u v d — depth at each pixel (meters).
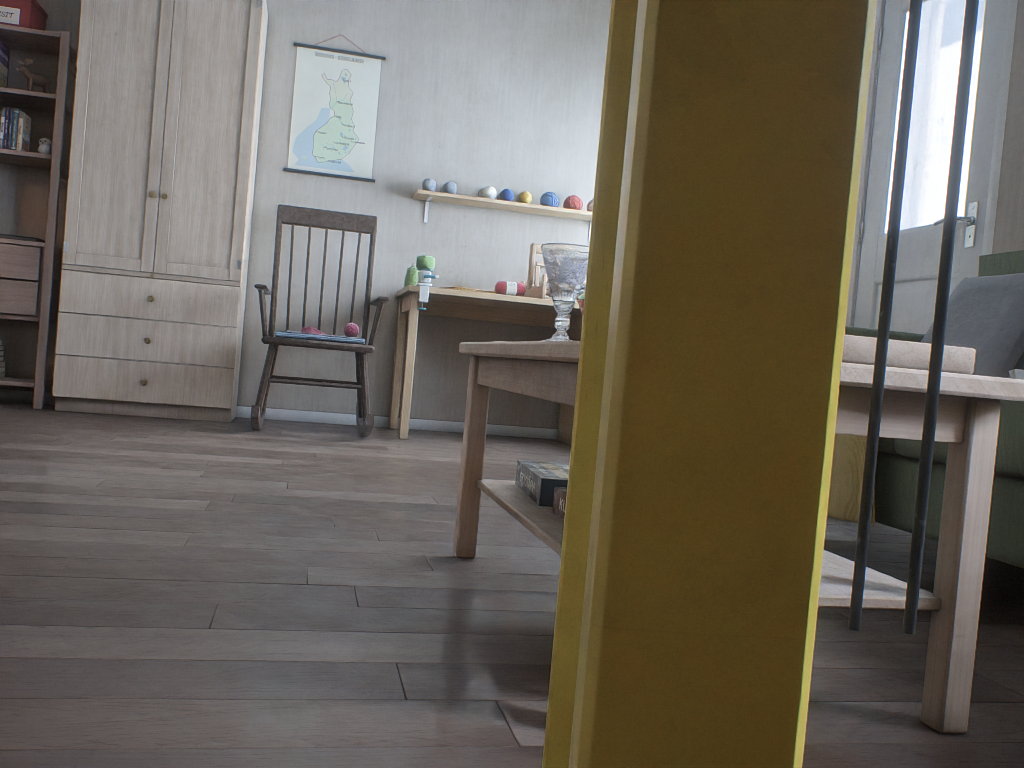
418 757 0.939
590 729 0.115
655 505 0.114
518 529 2.272
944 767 1.032
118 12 4.197
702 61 0.112
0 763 0.849
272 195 4.761
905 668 1.395
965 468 1.125
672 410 0.113
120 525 1.914
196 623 1.310
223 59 4.306
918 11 0.464
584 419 0.422
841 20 0.111
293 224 4.556
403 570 1.739
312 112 4.782
